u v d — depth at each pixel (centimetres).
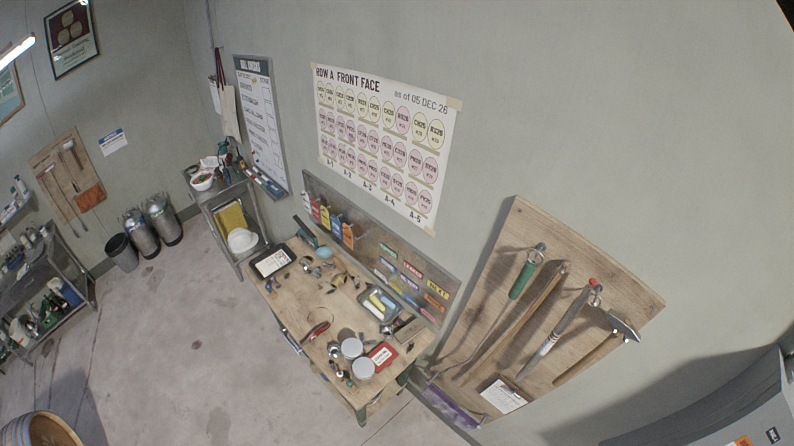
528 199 53.4
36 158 113.5
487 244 68.3
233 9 96.8
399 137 71.7
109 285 216.3
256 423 154.5
